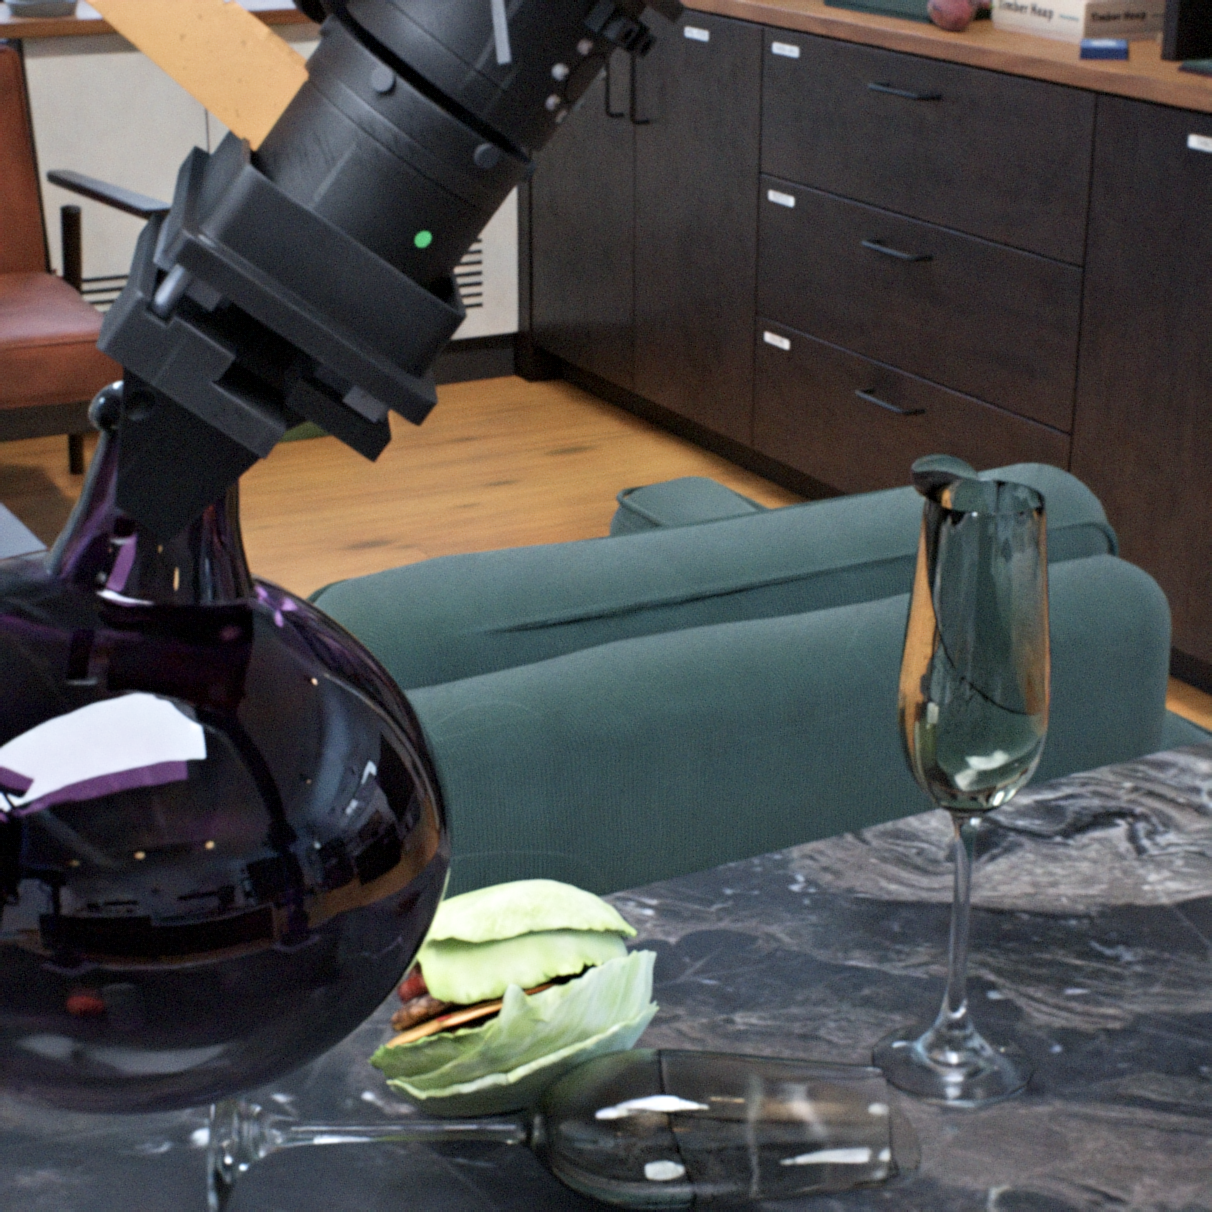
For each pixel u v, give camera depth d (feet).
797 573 5.118
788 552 5.161
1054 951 4.241
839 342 13.507
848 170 13.174
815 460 13.909
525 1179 3.586
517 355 17.061
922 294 12.758
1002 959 4.213
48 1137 3.693
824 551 5.185
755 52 13.798
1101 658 5.318
